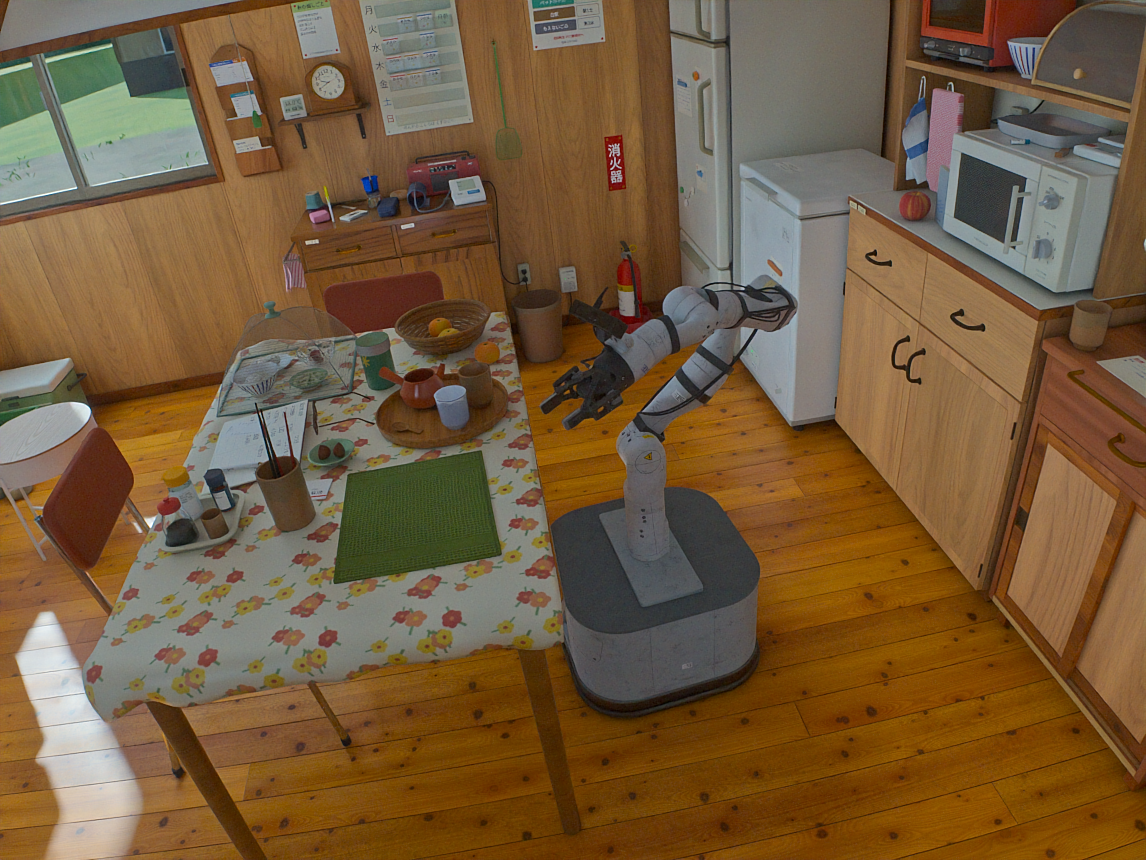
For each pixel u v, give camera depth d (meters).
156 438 3.275
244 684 1.159
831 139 2.845
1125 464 1.387
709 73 2.711
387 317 2.331
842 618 2.027
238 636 1.206
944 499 2.057
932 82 2.135
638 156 3.410
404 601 1.244
